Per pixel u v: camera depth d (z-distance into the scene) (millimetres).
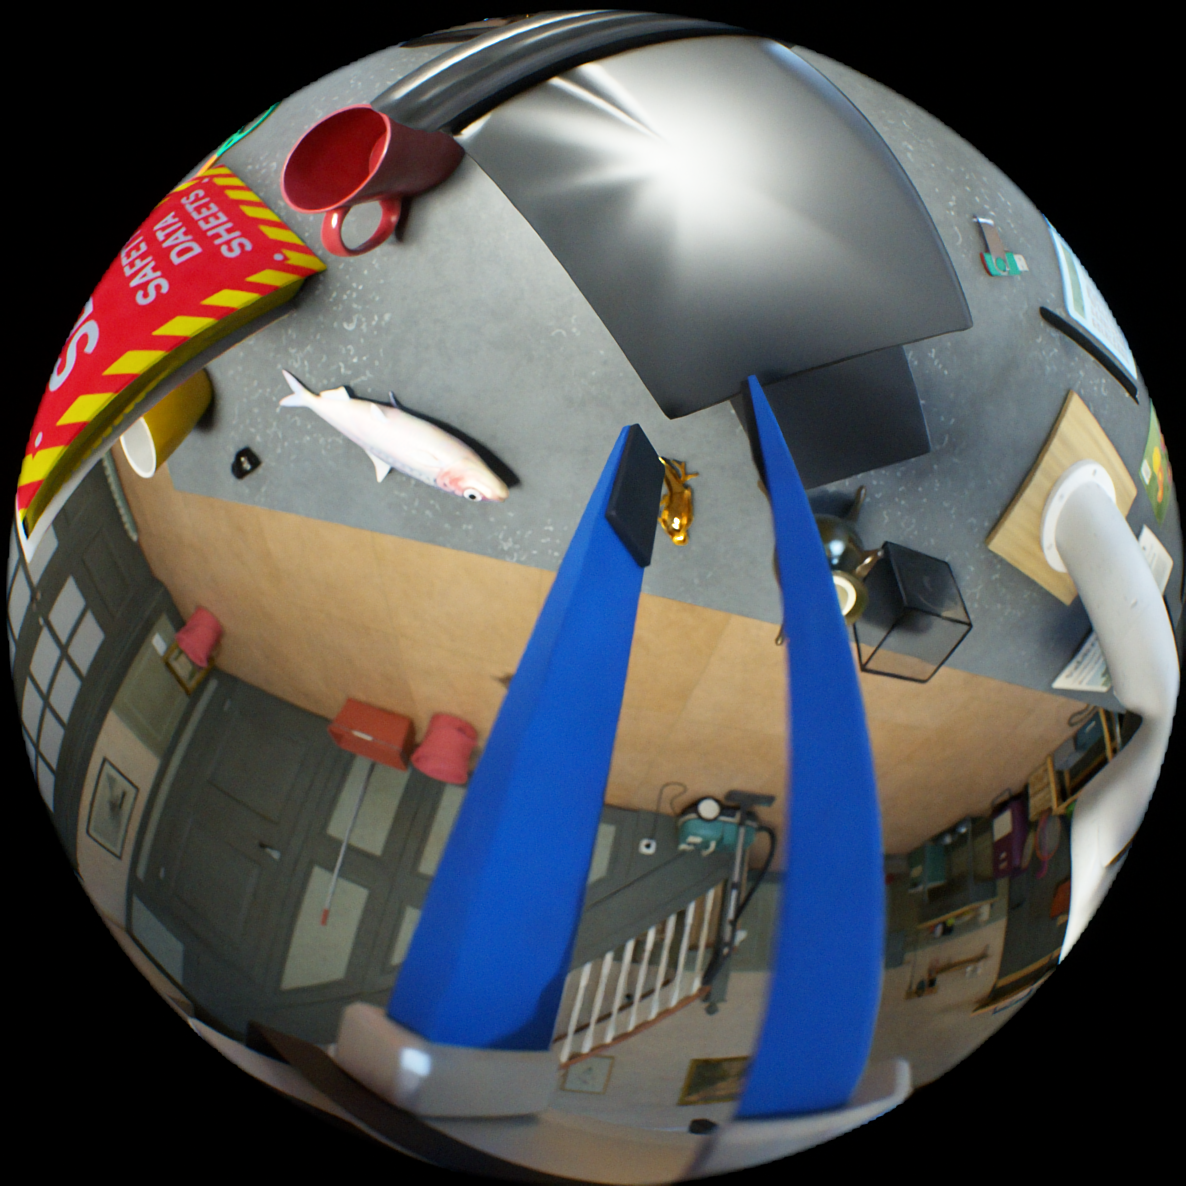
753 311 92
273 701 2881
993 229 139
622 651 73
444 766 2461
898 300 78
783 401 196
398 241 255
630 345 105
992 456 278
